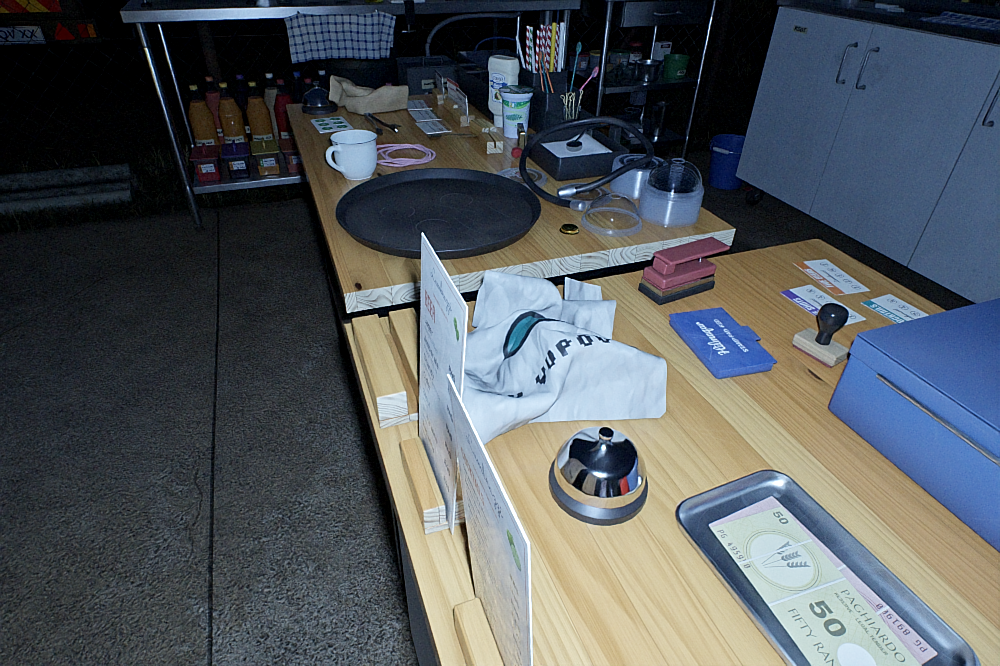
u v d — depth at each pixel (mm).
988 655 405
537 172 1140
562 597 434
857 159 2274
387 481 540
